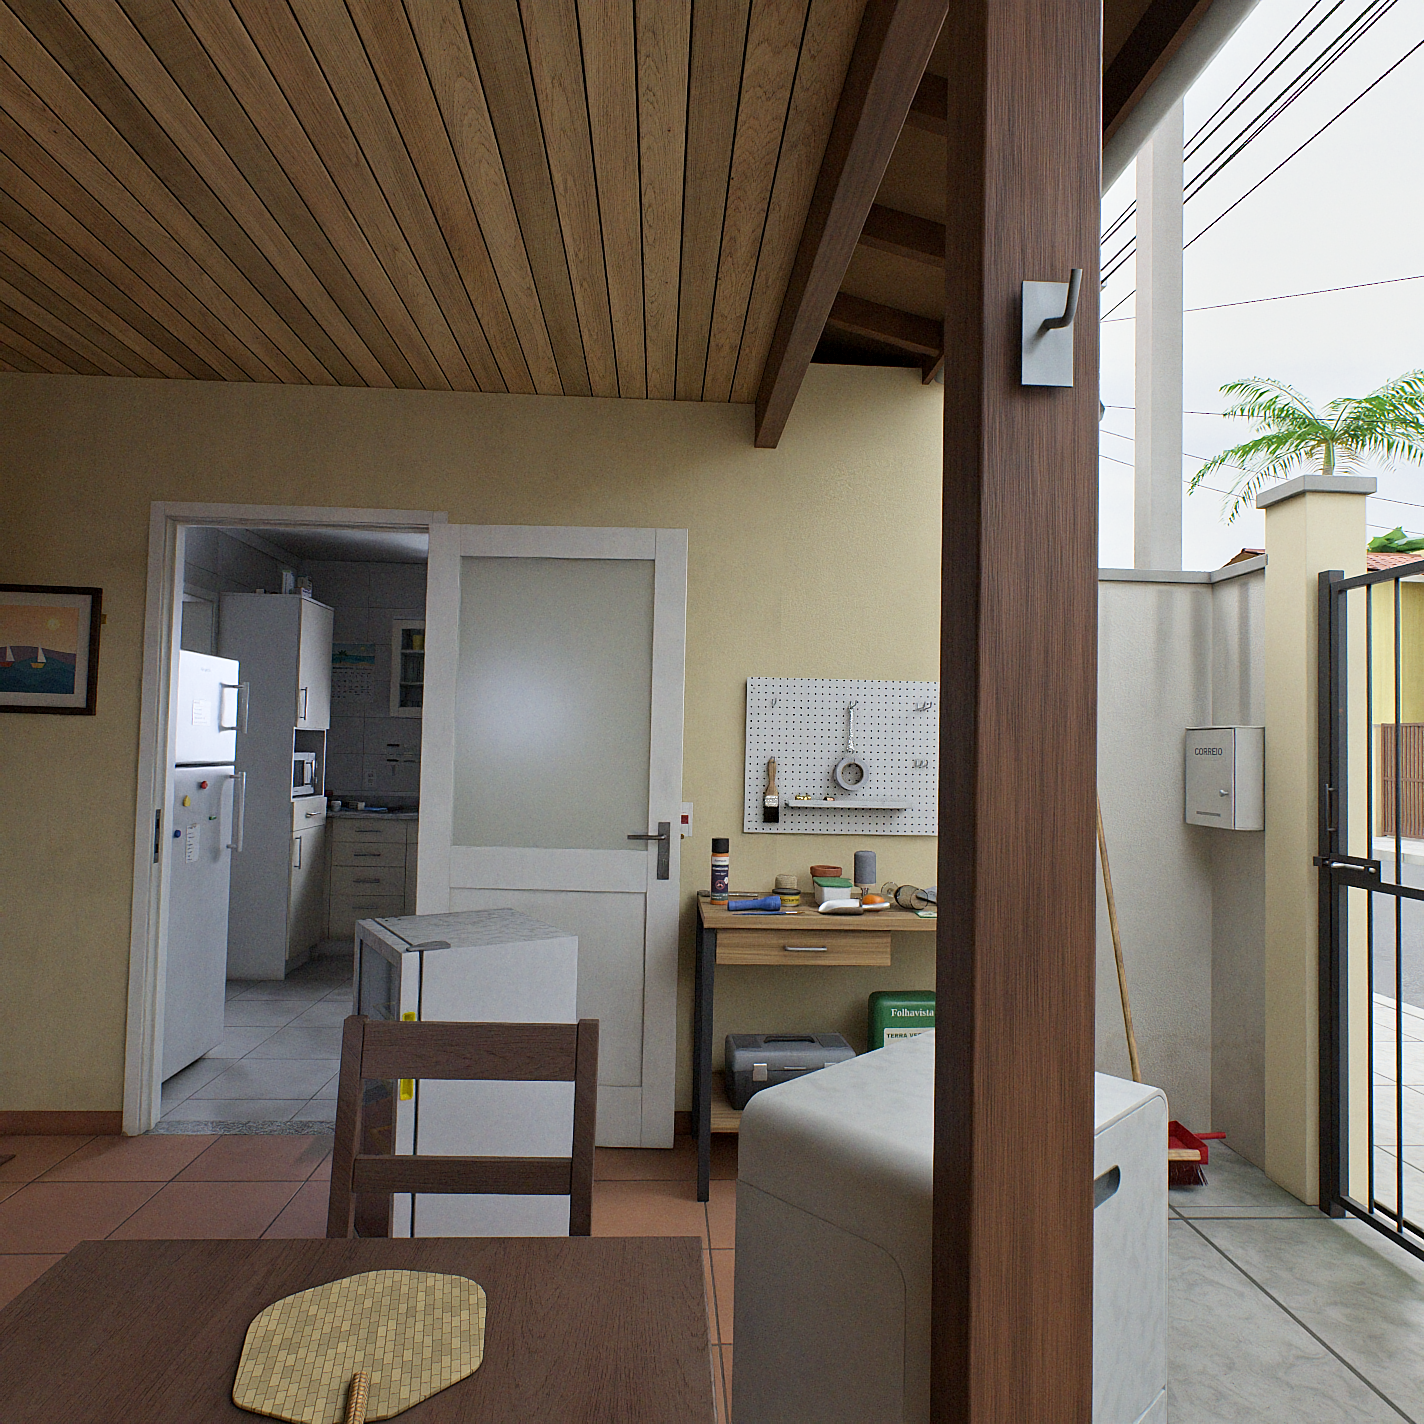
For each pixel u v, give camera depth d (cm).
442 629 321.5
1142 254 414.8
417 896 318.2
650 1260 109.5
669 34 164.1
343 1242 112.0
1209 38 176.4
